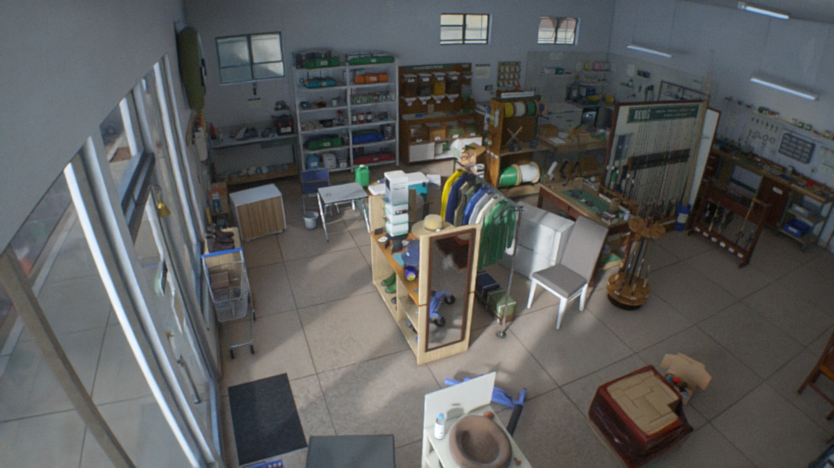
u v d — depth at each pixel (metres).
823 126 5.581
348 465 2.751
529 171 7.163
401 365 4.106
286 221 6.541
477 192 4.255
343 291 5.090
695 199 6.122
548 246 4.961
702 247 5.930
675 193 6.200
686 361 3.664
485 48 8.532
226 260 4.670
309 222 6.241
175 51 4.652
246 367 4.027
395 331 4.515
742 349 4.103
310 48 7.318
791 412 3.317
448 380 3.834
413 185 6.099
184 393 2.337
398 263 4.287
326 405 3.680
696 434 3.269
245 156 7.760
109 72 1.897
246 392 3.760
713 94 7.405
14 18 0.945
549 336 4.433
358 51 7.654
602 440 3.296
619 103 4.934
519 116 6.734
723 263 5.554
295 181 7.834
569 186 5.626
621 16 9.047
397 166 8.453
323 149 7.771
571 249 4.632
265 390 3.790
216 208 5.669
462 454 2.393
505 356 4.200
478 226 3.585
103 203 1.686
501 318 4.546
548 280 4.458
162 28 3.783
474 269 3.795
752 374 3.785
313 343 4.343
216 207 5.663
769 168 6.385
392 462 2.778
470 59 8.527
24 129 0.986
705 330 4.406
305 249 5.869
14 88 0.939
